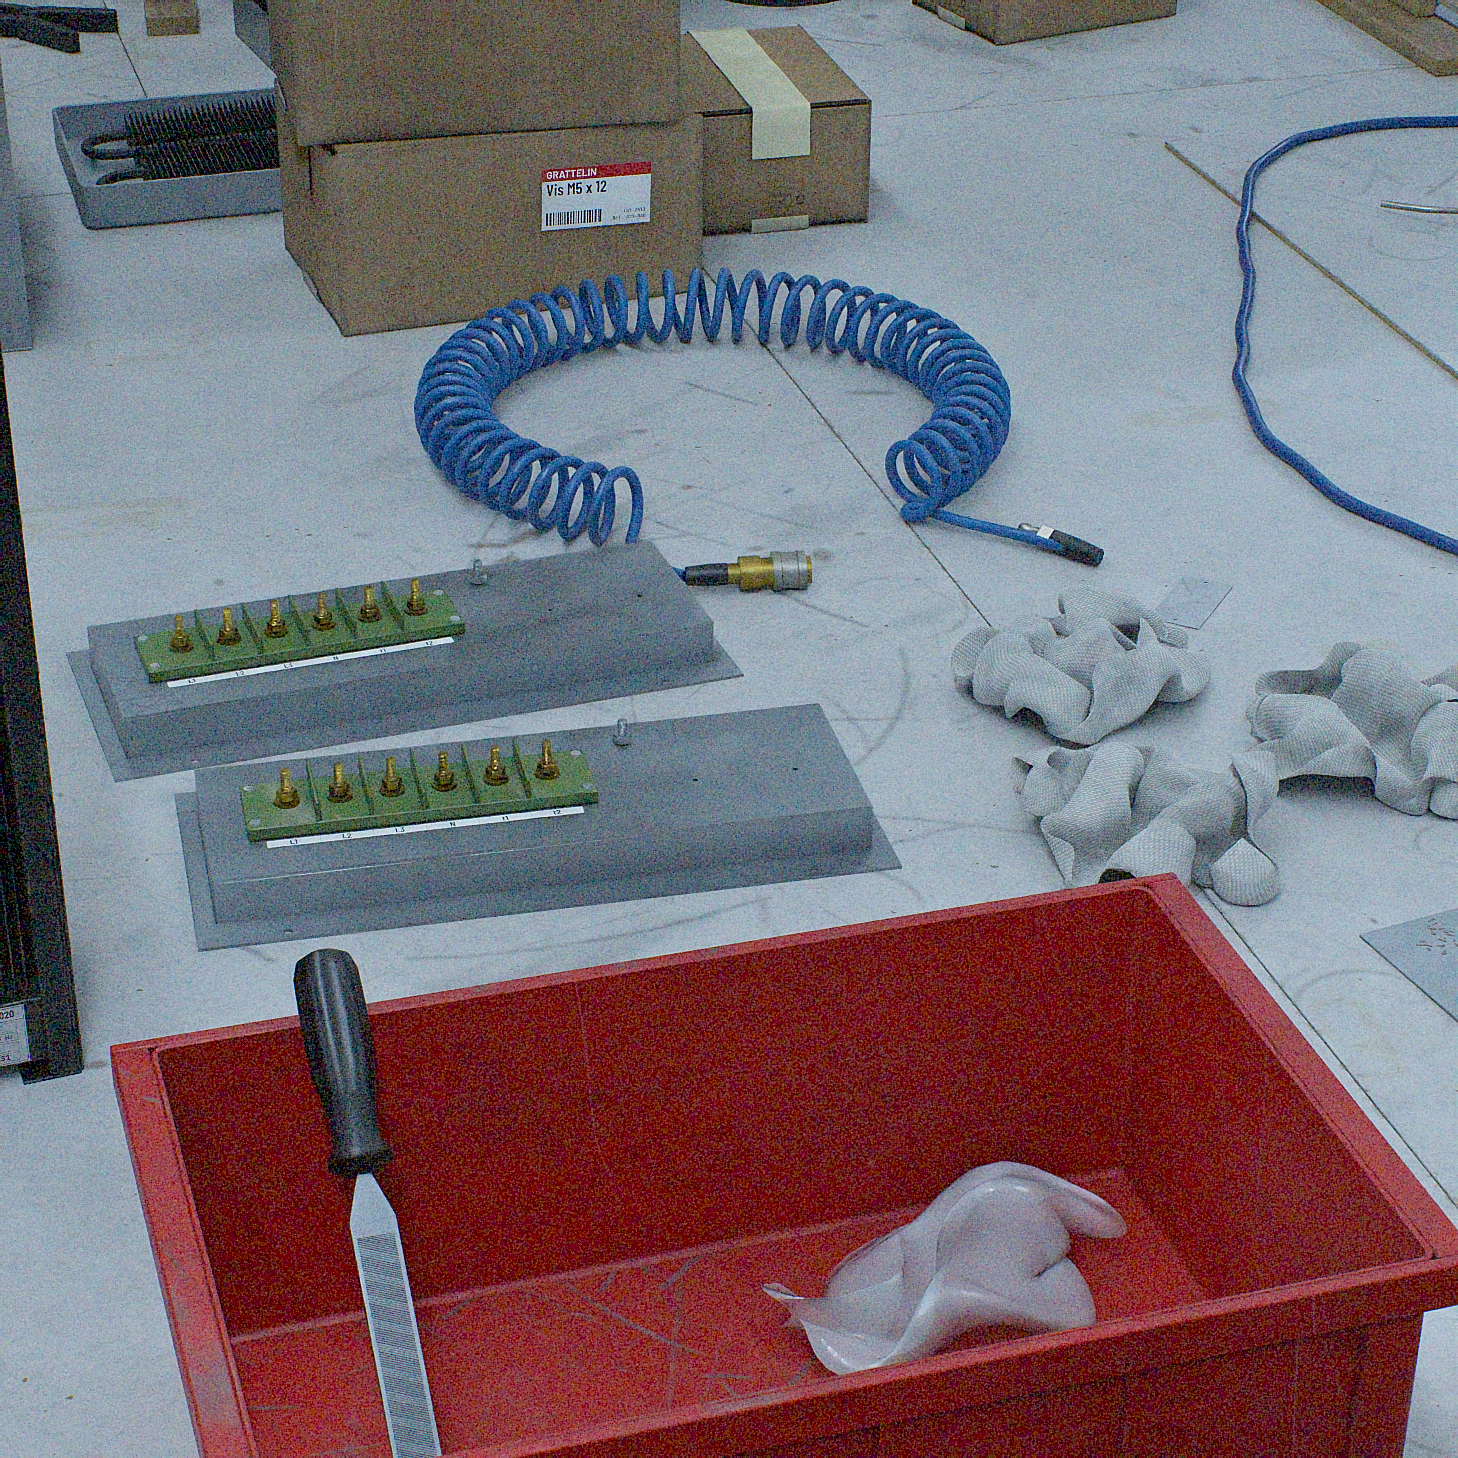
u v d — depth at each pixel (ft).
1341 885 5.933
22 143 9.462
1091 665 6.449
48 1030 5.322
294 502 7.333
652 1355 4.754
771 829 5.954
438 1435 4.599
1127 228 8.914
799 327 8.268
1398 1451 4.271
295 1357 4.744
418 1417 4.326
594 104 8.107
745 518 7.277
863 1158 4.982
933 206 9.055
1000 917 4.832
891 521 7.269
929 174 9.287
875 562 7.087
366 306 8.164
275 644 6.465
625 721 6.152
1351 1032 5.519
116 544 7.137
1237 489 7.432
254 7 10.113
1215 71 10.141
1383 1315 4.105
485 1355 4.751
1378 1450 4.256
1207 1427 4.136
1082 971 4.931
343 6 7.836
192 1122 4.573
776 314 8.344
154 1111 4.366
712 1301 4.863
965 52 10.292
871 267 8.641
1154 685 6.369
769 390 7.912
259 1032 4.534
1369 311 8.393
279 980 5.634
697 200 8.347
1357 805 6.186
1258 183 9.184
